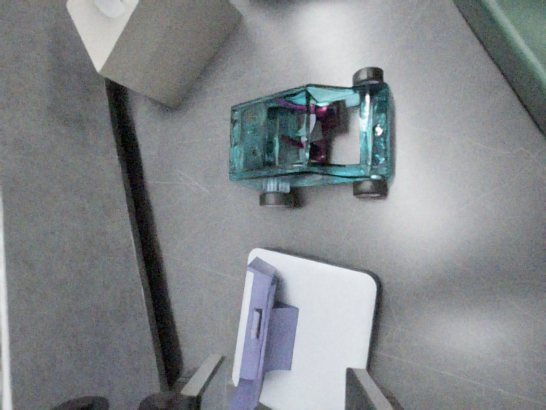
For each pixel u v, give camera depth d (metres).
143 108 0.334
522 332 0.142
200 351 0.258
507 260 0.147
